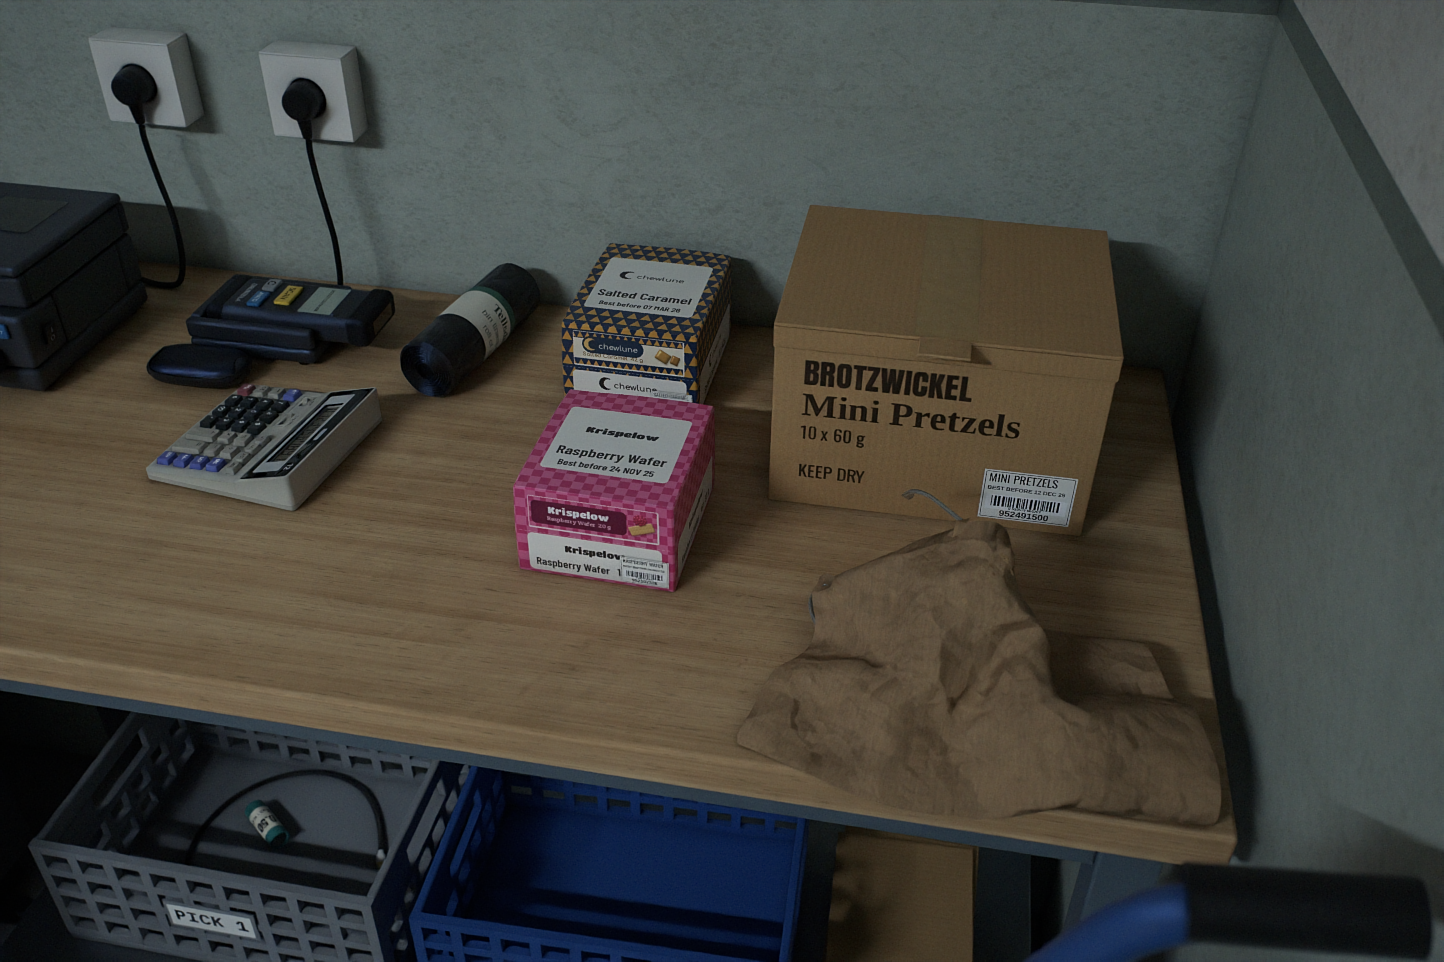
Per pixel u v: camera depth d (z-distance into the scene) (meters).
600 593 1.024
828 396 1.054
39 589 1.018
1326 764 0.755
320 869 1.604
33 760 2.044
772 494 1.123
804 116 1.232
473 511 1.106
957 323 1.020
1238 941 0.519
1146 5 1.119
